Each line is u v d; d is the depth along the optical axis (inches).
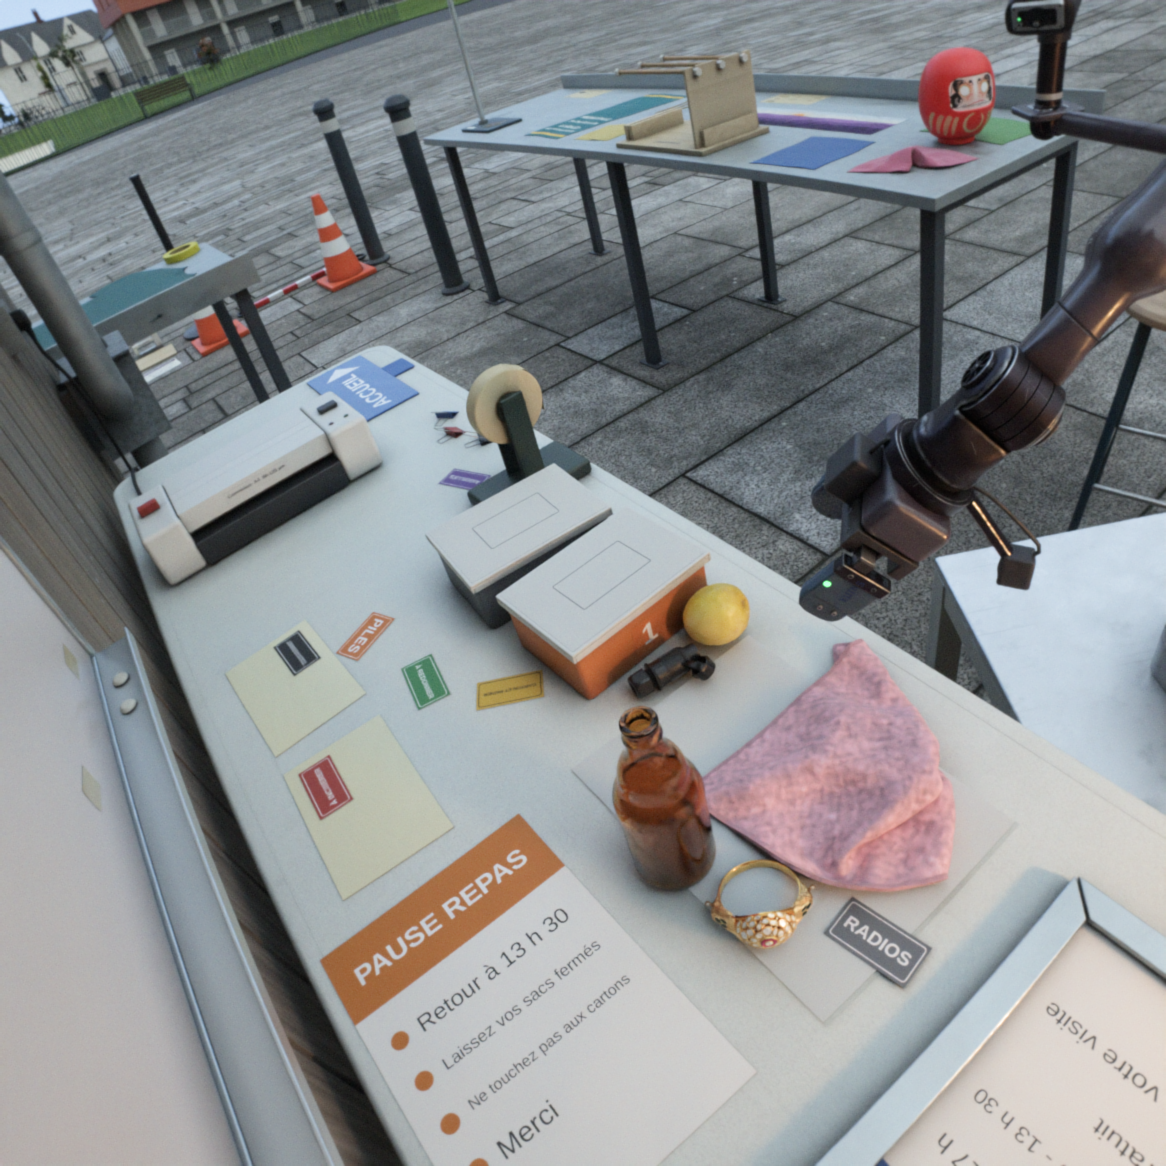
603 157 90.28
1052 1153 16.91
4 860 12.42
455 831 27.86
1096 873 21.76
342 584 39.90
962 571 36.23
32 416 45.42
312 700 34.12
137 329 78.43
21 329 50.41
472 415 38.28
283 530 44.91
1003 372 17.14
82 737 20.23
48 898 13.06
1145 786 26.47
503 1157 19.58
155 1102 12.01
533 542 34.35
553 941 24.08
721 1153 18.71
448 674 33.71
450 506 42.99
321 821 29.21
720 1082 20.02
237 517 43.66
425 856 27.31
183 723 37.59
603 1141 19.45
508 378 38.22
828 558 76.67
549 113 116.26
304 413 47.86
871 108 84.35
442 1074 21.54
